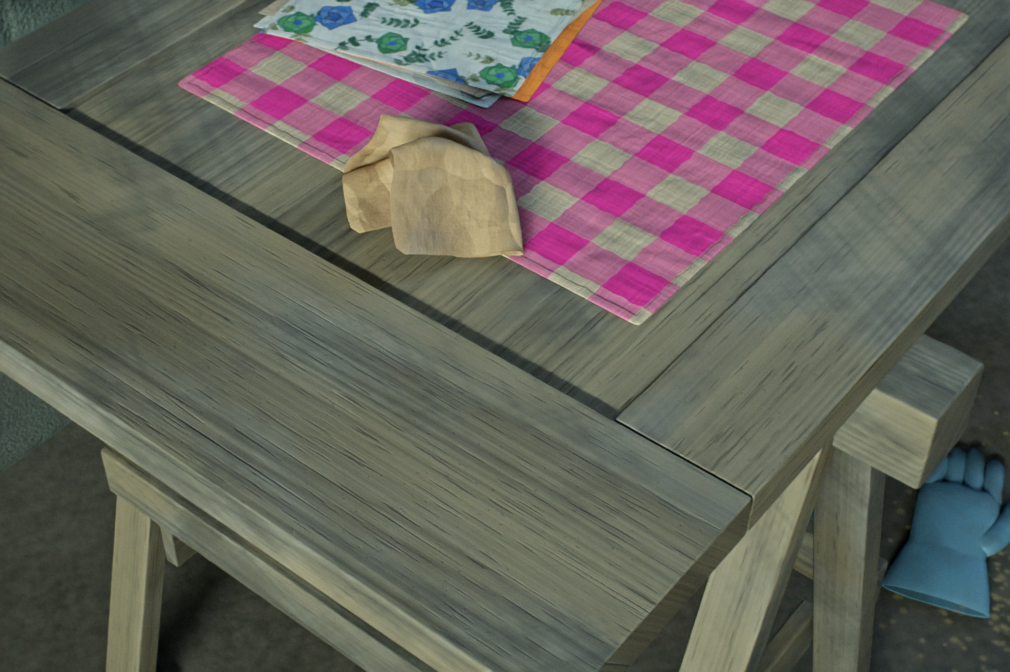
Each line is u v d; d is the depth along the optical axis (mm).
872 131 1188
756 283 1054
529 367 1004
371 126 1187
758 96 1217
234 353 1004
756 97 1217
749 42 1272
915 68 1246
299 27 1278
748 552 1136
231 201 1124
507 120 1194
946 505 1906
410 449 945
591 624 853
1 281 1053
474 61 1243
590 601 864
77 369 993
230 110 1202
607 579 875
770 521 1115
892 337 1017
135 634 1661
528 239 1093
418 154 1055
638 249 1086
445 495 919
